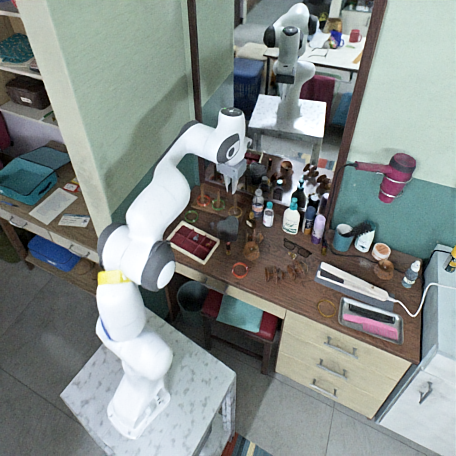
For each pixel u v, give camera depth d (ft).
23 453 5.655
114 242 2.976
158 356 3.256
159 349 3.299
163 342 3.381
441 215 4.700
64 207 6.389
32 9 2.951
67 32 3.100
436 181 4.464
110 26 3.569
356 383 5.161
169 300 6.610
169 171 3.196
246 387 6.178
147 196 2.962
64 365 6.601
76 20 3.158
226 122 3.609
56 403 6.149
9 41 6.193
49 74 3.334
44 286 7.841
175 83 5.044
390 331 4.430
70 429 5.859
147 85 4.417
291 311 4.778
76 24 3.169
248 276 5.115
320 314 4.652
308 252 5.271
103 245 3.010
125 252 2.898
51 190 6.744
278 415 5.853
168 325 4.698
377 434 5.599
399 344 4.287
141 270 2.817
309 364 5.467
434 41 3.626
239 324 5.473
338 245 5.288
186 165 6.061
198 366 4.307
